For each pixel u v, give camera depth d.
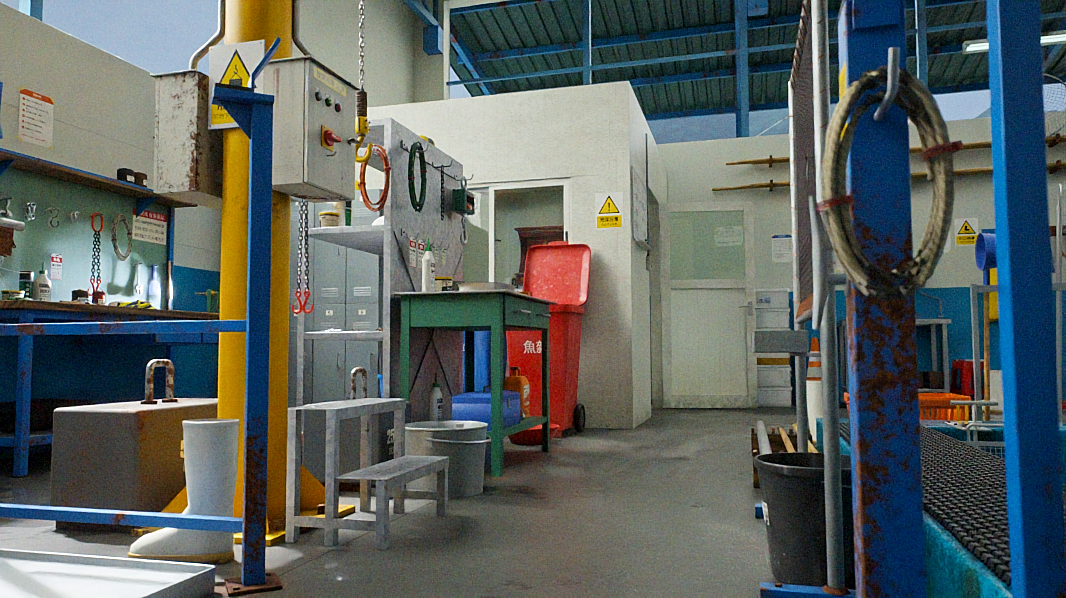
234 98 1.855
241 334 2.449
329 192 2.519
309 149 2.377
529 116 5.868
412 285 3.828
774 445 4.041
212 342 4.768
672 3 9.463
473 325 3.497
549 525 2.457
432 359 4.054
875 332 1.062
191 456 2.042
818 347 7.661
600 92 5.723
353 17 7.949
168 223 5.289
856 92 1.021
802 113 2.271
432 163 4.085
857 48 1.091
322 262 5.746
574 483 3.238
